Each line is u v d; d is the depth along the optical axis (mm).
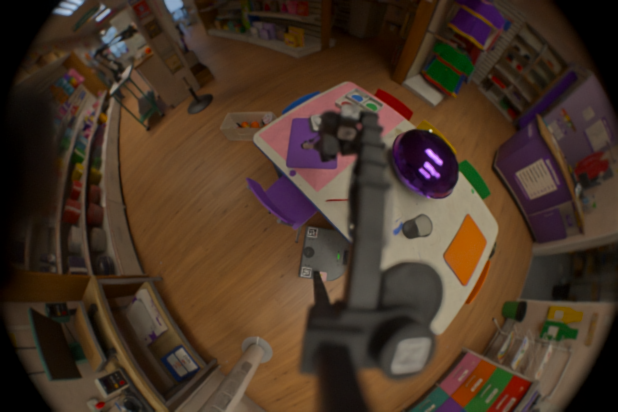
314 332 166
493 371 427
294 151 744
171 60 952
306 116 803
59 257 331
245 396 865
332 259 1042
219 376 889
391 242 630
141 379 345
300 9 1285
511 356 457
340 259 1041
